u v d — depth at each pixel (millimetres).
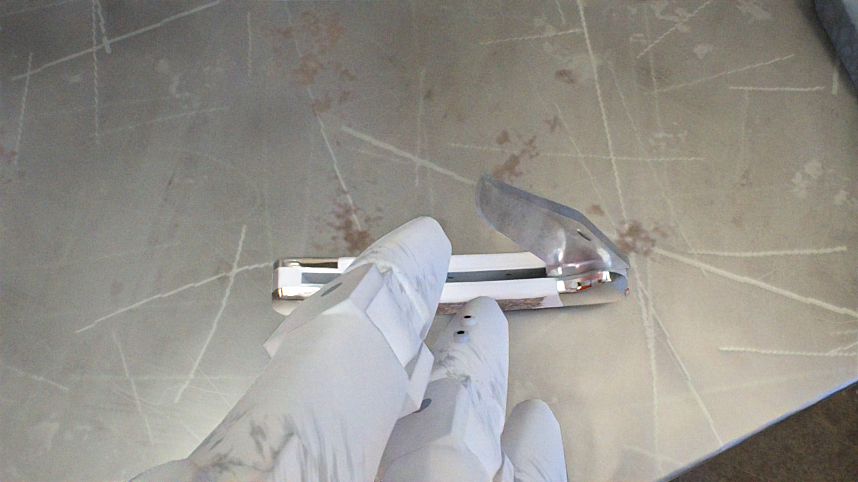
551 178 212
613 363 191
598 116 220
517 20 234
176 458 181
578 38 231
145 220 206
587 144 217
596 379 190
